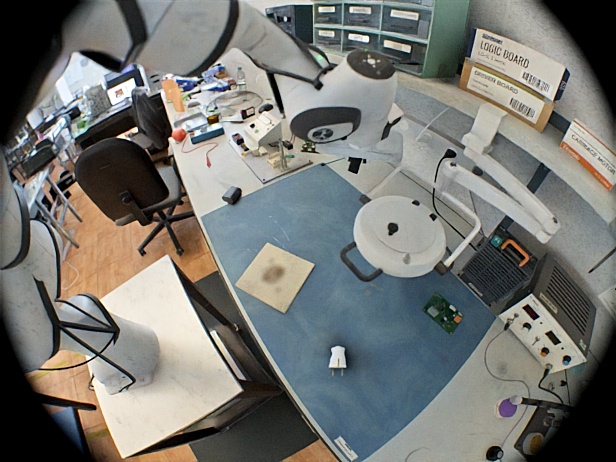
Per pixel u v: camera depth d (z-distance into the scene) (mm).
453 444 295
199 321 494
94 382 350
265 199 763
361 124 350
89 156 773
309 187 798
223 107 1463
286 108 324
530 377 349
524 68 242
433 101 625
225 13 137
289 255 610
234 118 1214
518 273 389
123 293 527
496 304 497
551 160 237
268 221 700
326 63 326
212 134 1051
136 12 87
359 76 258
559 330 302
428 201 753
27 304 145
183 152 994
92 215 1866
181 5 107
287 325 498
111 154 838
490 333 449
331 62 555
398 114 400
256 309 522
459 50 393
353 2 400
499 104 326
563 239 416
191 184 833
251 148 906
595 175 200
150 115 1681
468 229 669
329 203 746
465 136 334
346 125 319
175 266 625
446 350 438
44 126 2101
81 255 1532
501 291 445
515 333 426
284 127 1106
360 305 526
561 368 295
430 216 366
